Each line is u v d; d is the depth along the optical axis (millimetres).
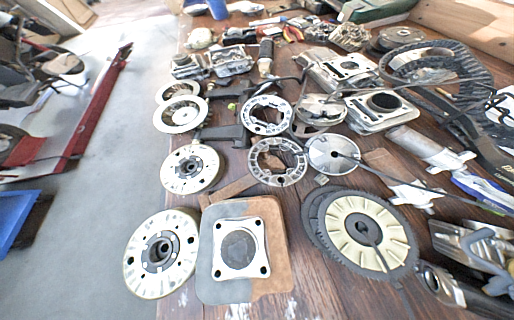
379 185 263
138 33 2801
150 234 232
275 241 179
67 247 942
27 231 1020
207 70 487
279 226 187
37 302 809
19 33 1330
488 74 267
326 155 267
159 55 2234
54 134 1313
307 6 703
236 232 179
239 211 201
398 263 182
